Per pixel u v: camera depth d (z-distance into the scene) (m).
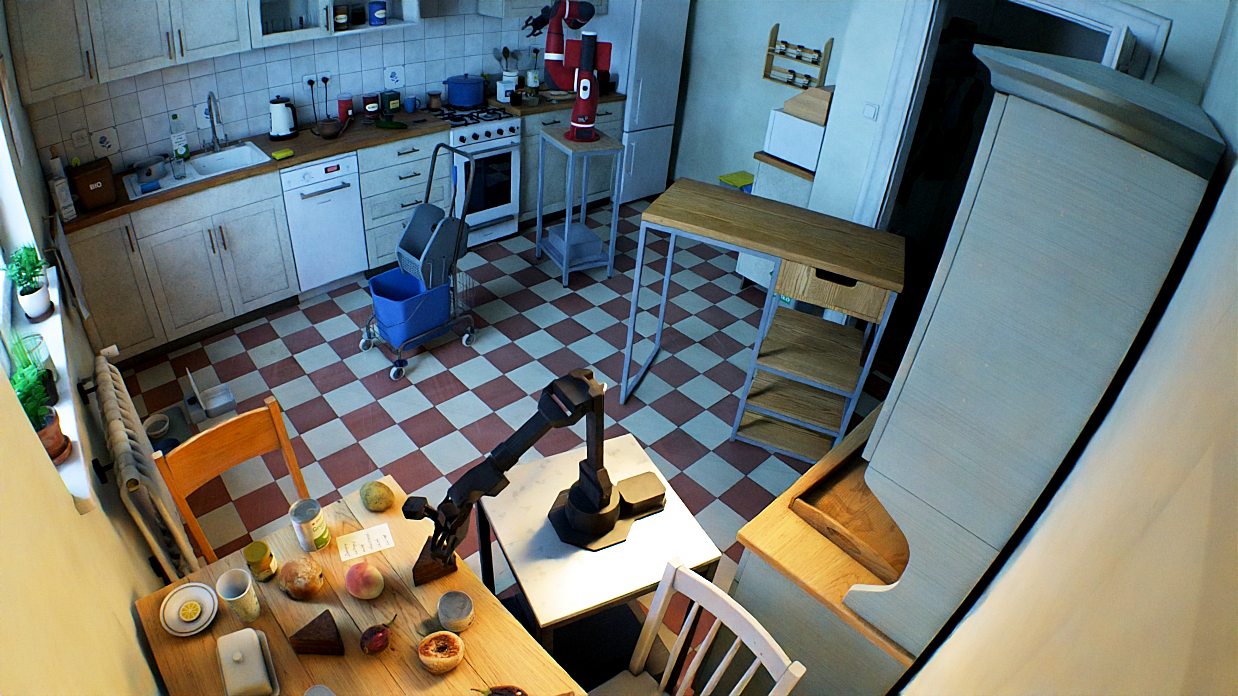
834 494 1.519
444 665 1.186
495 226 4.225
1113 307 0.710
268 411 1.597
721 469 2.809
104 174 2.406
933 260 4.881
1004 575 0.879
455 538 1.323
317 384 2.996
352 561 1.390
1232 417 0.239
